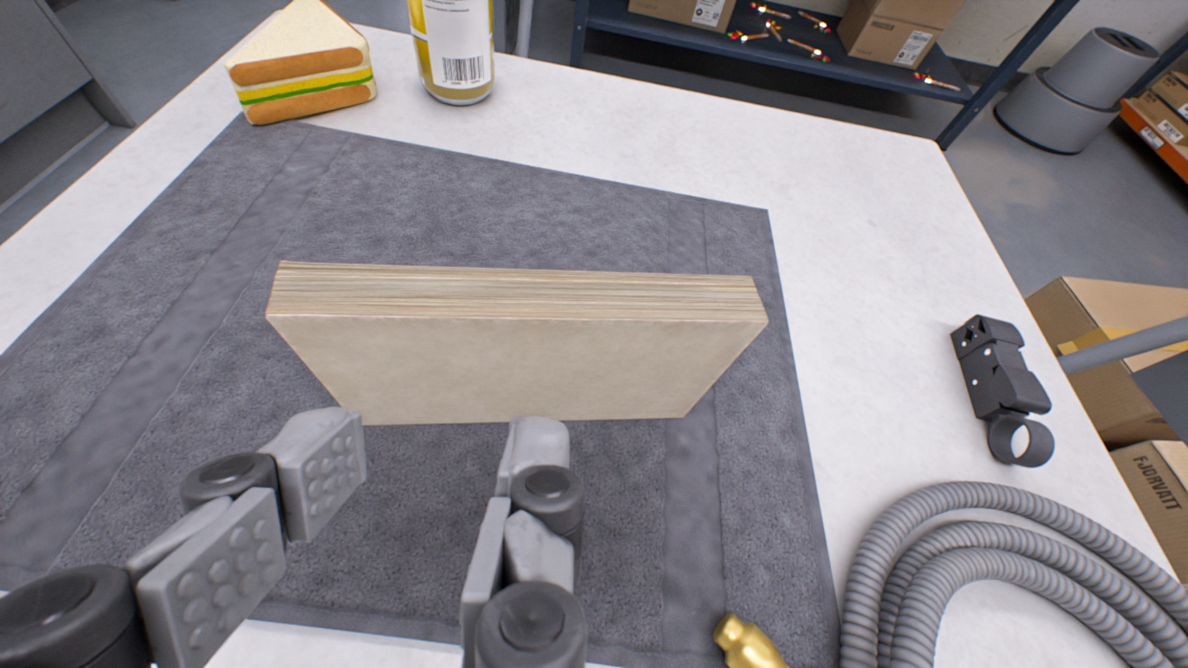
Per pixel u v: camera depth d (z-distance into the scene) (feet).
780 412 0.905
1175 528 2.711
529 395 0.717
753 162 1.395
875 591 0.698
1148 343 1.531
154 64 5.003
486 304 0.526
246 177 1.045
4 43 3.380
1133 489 2.908
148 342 0.797
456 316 0.512
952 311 1.156
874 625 0.671
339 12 6.173
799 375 0.977
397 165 1.140
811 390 0.960
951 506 0.817
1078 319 3.379
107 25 5.270
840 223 1.290
